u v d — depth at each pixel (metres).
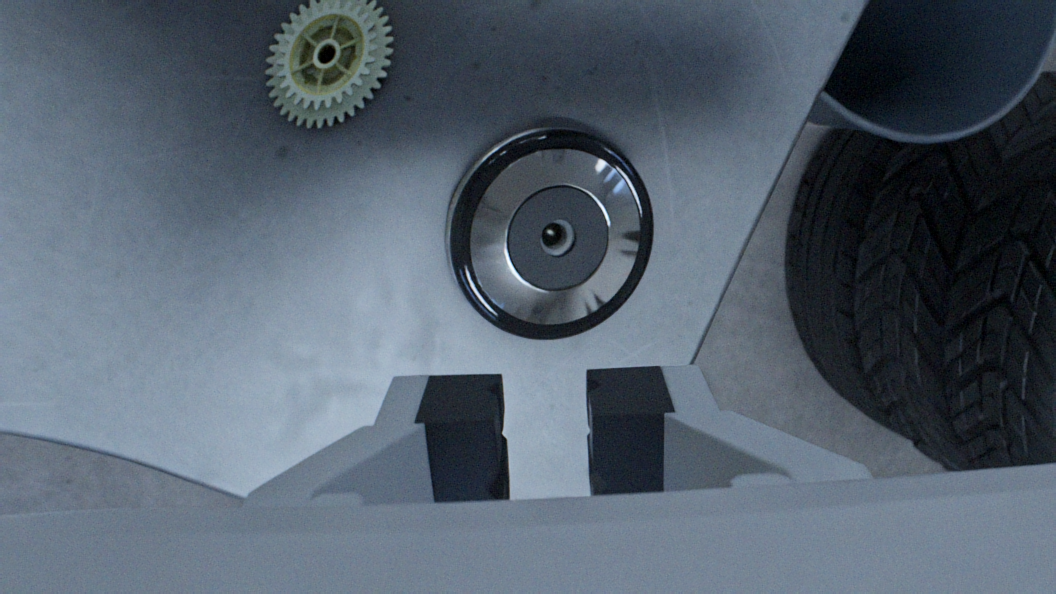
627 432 0.090
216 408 0.168
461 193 0.184
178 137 0.140
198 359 0.161
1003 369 0.845
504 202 0.188
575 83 0.200
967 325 0.884
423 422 0.081
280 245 0.168
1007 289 0.818
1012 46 0.780
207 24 0.136
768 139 0.237
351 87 0.154
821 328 1.197
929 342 0.960
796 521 0.056
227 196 0.154
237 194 0.155
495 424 0.086
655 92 0.213
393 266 0.189
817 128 1.212
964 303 0.874
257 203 0.160
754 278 1.238
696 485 0.089
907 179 0.997
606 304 0.214
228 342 0.165
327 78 0.154
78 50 0.124
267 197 0.161
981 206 0.873
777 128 0.237
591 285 0.207
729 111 0.227
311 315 0.179
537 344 0.218
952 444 1.028
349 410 0.192
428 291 0.196
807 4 0.228
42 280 0.132
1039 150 0.837
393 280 0.190
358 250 0.182
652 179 0.222
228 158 0.151
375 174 0.178
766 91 0.231
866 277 1.059
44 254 0.131
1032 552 0.055
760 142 0.236
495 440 0.085
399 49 0.169
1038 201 0.805
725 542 0.052
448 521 0.050
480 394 0.090
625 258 0.211
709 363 1.242
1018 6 0.776
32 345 0.134
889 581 0.051
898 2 0.928
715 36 0.217
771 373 1.308
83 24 0.123
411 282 0.193
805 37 0.232
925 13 0.892
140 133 0.135
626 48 0.204
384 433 0.077
